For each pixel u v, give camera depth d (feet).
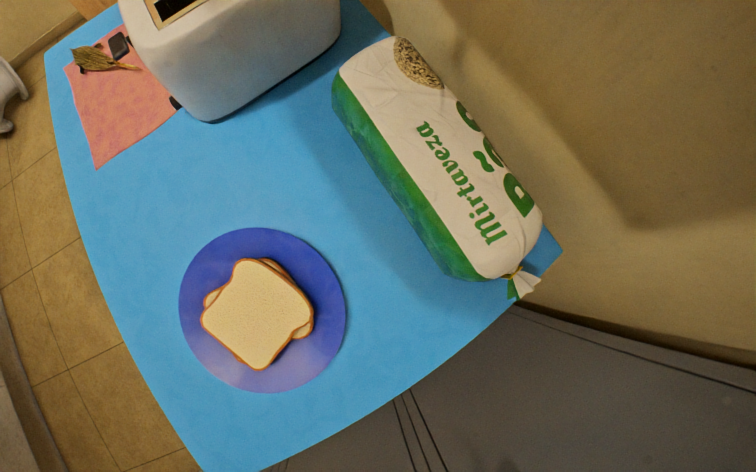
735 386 0.434
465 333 1.131
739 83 0.438
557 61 0.928
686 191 0.652
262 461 0.882
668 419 0.508
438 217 1.014
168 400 0.973
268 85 1.503
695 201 0.631
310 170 1.426
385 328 1.150
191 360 1.063
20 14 3.917
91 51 1.554
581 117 0.940
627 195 0.876
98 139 1.457
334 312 1.136
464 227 0.962
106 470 2.109
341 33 1.719
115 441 2.306
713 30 0.455
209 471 0.841
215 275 1.202
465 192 0.992
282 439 0.933
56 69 1.637
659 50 0.599
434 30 1.464
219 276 1.206
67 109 1.527
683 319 0.764
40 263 3.178
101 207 1.319
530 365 1.255
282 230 1.317
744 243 0.504
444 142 1.055
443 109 1.110
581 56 0.833
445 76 1.596
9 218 3.385
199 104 1.302
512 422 0.959
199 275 1.183
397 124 1.097
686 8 0.494
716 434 0.374
